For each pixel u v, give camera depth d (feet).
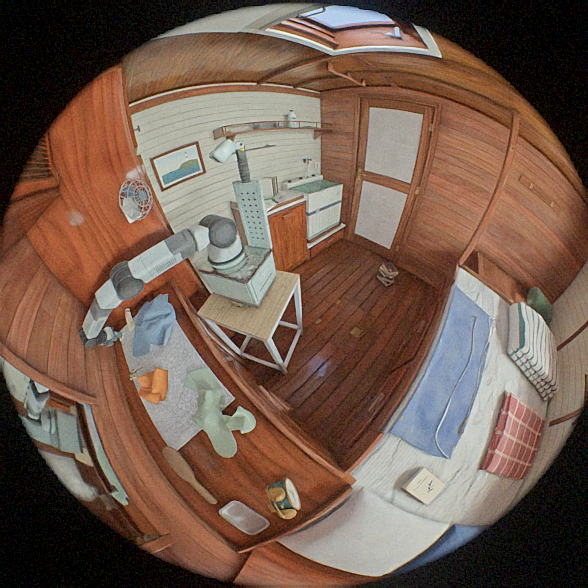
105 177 0.975
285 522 0.654
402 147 3.574
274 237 4.791
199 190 3.696
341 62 1.263
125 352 1.770
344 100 3.275
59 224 0.686
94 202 1.036
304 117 3.995
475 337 2.197
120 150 0.904
